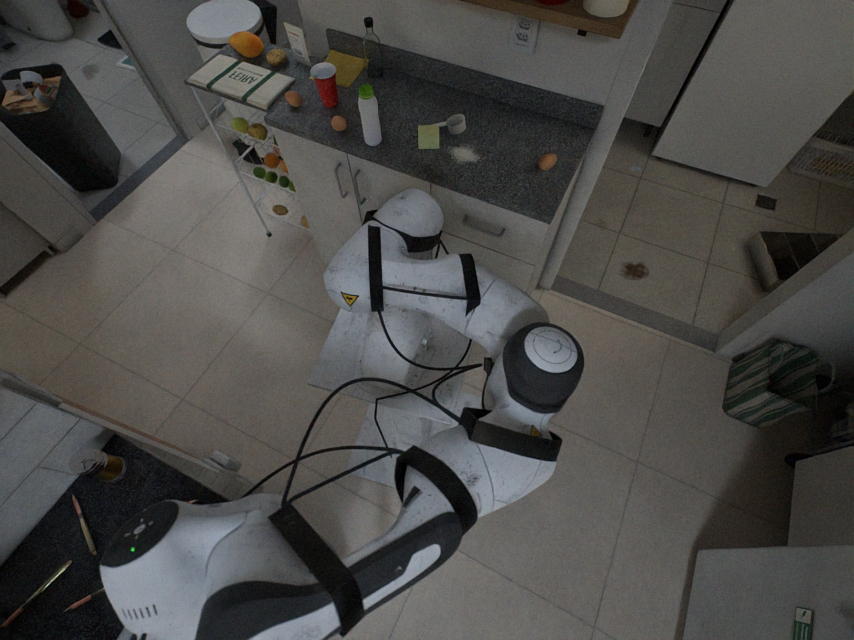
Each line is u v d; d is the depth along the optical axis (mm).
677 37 2159
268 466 1770
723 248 2264
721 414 1849
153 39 2296
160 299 2158
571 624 1507
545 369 526
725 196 2434
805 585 1047
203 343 2039
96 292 2182
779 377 1862
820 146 2325
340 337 1039
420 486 476
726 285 2156
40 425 777
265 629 363
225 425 1853
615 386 1914
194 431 1842
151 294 2173
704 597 1392
